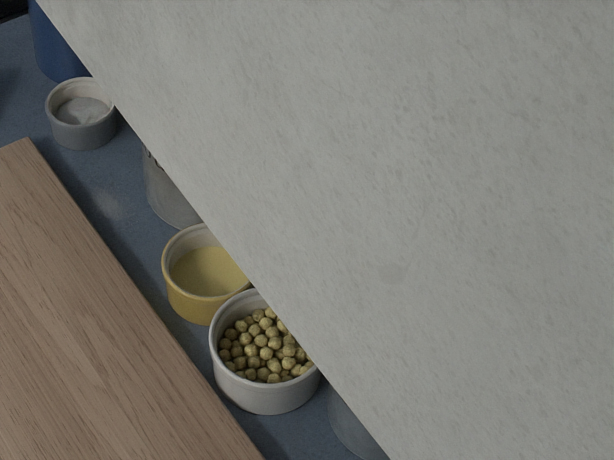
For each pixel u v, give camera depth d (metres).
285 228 0.444
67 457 0.909
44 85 1.277
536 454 0.333
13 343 0.995
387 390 0.413
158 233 1.116
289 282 0.460
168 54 0.491
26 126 1.229
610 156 0.260
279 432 0.948
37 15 1.228
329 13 0.355
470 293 0.337
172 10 0.469
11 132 1.222
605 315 0.281
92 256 1.071
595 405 0.297
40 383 0.964
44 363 0.980
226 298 1.002
